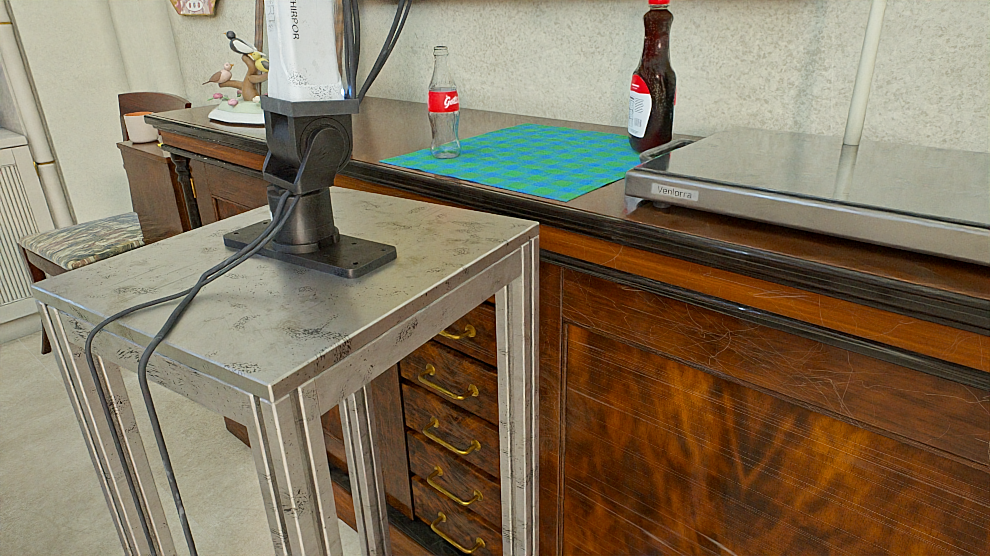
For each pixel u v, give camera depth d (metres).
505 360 0.805
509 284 0.767
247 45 1.421
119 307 0.571
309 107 0.604
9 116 2.465
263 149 1.256
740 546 0.868
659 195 0.778
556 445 1.040
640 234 0.749
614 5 1.222
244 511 1.666
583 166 0.997
